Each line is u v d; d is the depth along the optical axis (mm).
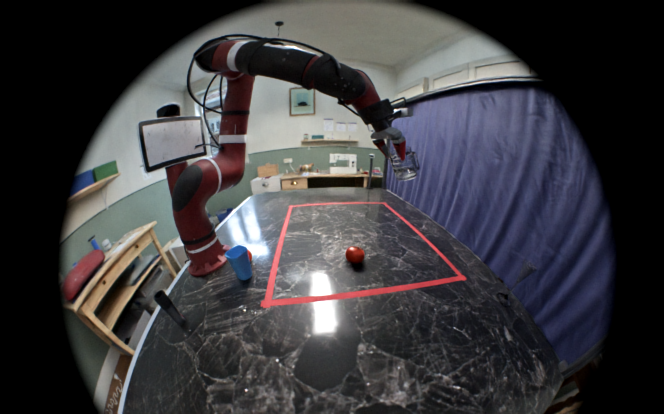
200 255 477
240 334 338
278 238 687
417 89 829
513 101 186
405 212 985
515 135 264
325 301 430
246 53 123
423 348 320
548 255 272
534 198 289
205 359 274
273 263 550
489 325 344
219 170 384
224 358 286
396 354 315
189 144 312
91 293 293
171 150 260
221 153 404
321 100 1724
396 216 915
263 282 478
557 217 216
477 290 454
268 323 369
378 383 268
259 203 1121
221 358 284
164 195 1398
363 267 541
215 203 2452
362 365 299
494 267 525
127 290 698
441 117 586
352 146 2298
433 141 731
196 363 261
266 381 263
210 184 374
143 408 125
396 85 1586
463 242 697
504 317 357
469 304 410
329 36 696
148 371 200
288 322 375
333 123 2006
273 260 564
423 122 745
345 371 290
